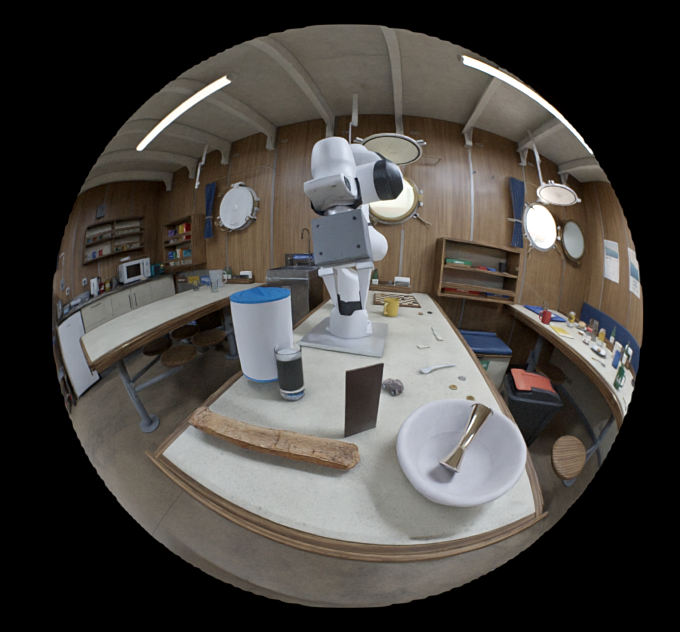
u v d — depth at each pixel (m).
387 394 0.508
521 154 1.027
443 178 1.404
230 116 1.054
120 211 1.334
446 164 1.350
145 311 1.072
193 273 2.193
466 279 1.632
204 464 0.259
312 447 0.305
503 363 1.393
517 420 0.859
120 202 1.262
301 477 0.280
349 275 0.727
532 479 0.191
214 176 1.754
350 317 0.772
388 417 0.430
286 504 0.225
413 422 0.318
